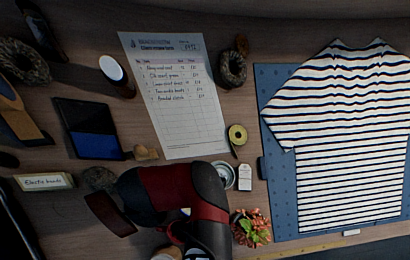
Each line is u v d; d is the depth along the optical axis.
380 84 0.800
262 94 0.717
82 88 0.619
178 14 0.627
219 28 0.654
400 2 0.709
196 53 0.654
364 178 0.889
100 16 0.595
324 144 0.808
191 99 0.678
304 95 0.746
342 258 2.061
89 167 0.665
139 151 0.620
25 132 0.592
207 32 0.650
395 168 0.912
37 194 0.657
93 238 0.719
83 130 0.628
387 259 2.202
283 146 0.771
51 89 0.607
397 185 0.939
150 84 0.647
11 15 0.567
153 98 0.656
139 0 0.595
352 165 0.860
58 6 0.577
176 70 0.653
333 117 0.789
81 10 0.586
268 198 0.821
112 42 0.610
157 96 0.657
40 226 0.679
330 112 0.782
